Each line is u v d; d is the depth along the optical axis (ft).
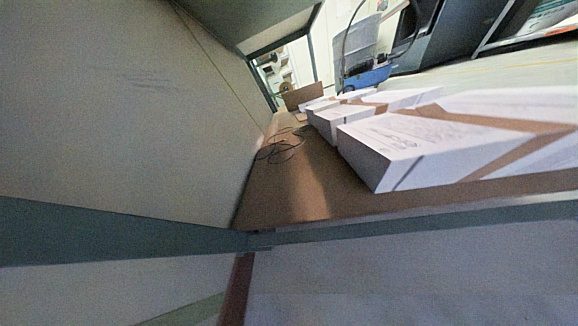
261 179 1.088
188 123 0.887
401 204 0.551
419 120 0.567
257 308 0.712
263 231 0.982
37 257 0.214
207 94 1.251
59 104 0.413
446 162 0.410
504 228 0.670
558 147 0.361
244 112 2.070
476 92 0.636
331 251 0.830
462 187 0.530
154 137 0.645
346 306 0.618
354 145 0.657
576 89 0.415
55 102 0.408
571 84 1.450
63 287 0.315
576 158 0.417
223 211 0.880
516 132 0.339
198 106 1.056
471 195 0.496
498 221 0.456
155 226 0.369
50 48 0.440
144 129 0.616
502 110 0.441
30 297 0.280
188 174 0.741
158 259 0.491
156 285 0.461
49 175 0.353
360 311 0.592
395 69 5.105
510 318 0.472
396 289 0.614
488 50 4.032
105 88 0.538
